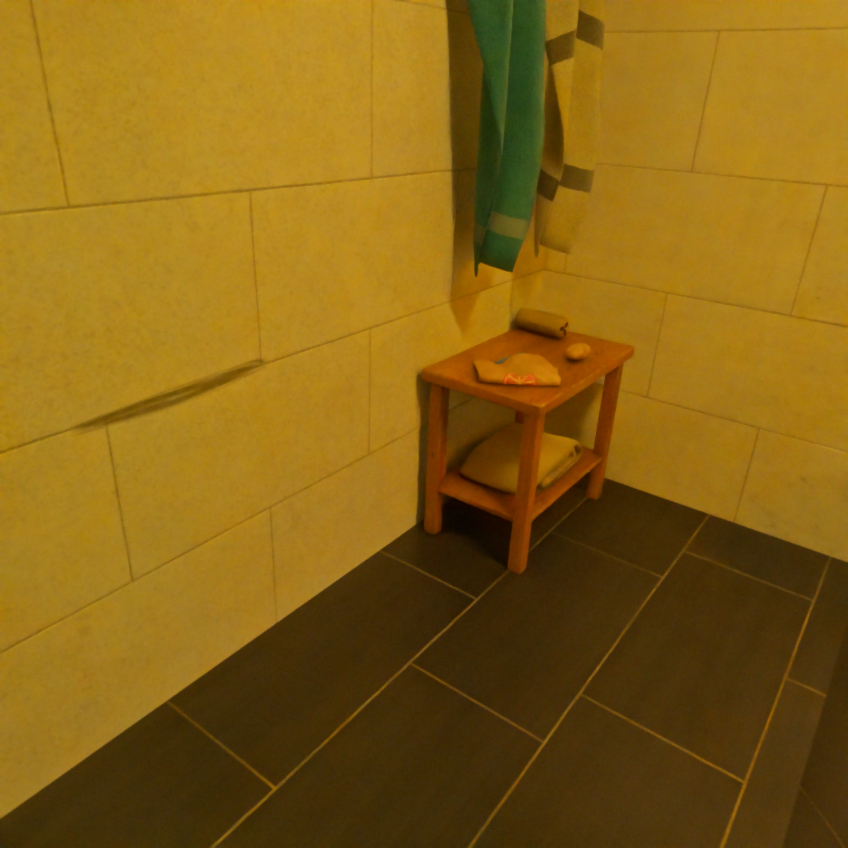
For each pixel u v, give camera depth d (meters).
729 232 1.726
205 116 1.038
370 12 1.238
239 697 1.332
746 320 1.768
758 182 1.655
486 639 1.499
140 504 1.142
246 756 1.218
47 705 1.112
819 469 1.779
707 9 1.606
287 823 1.112
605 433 1.941
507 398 1.530
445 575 1.690
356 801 1.150
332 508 1.563
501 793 1.174
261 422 1.309
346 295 1.397
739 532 1.914
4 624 1.014
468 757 1.234
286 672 1.393
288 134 1.169
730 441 1.890
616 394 1.900
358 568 1.701
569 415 2.161
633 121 1.776
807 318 1.685
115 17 0.899
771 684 1.420
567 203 1.717
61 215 0.913
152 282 1.045
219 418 1.224
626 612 1.597
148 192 1.000
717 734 1.303
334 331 1.399
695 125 1.695
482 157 1.489
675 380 1.926
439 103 1.459
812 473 1.792
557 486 1.808
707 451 1.937
